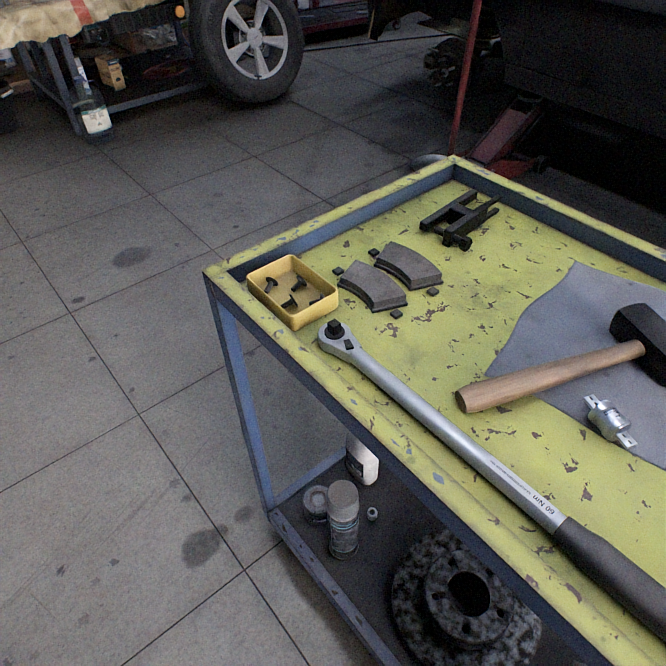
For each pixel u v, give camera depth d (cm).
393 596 104.0
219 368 170.0
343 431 151.4
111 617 117.0
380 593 106.9
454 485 47.6
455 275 74.1
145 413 157.4
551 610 40.6
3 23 243.9
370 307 68.8
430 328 66.5
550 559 45.6
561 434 54.8
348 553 110.0
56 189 255.4
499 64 372.0
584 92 211.5
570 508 48.9
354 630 103.5
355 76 359.9
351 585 108.1
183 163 272.5
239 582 121.9
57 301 195.2
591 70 203.8
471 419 56.3
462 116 308.7
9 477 142.7
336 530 102.4
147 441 150.2
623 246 74.4
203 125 306.2
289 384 164.4
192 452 147.3
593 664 39.4
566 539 44.6
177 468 143.7
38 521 133.5
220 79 297.5
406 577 106.6
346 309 69.3
